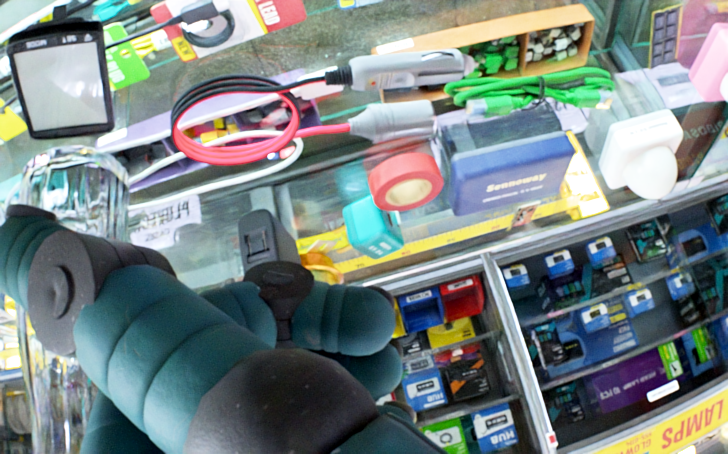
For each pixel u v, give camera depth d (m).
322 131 0.339
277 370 0.051
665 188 0.420
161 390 0.052
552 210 0.563
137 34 0.245
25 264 0.066
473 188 0.426
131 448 0.061
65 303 0.060
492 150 0.419
